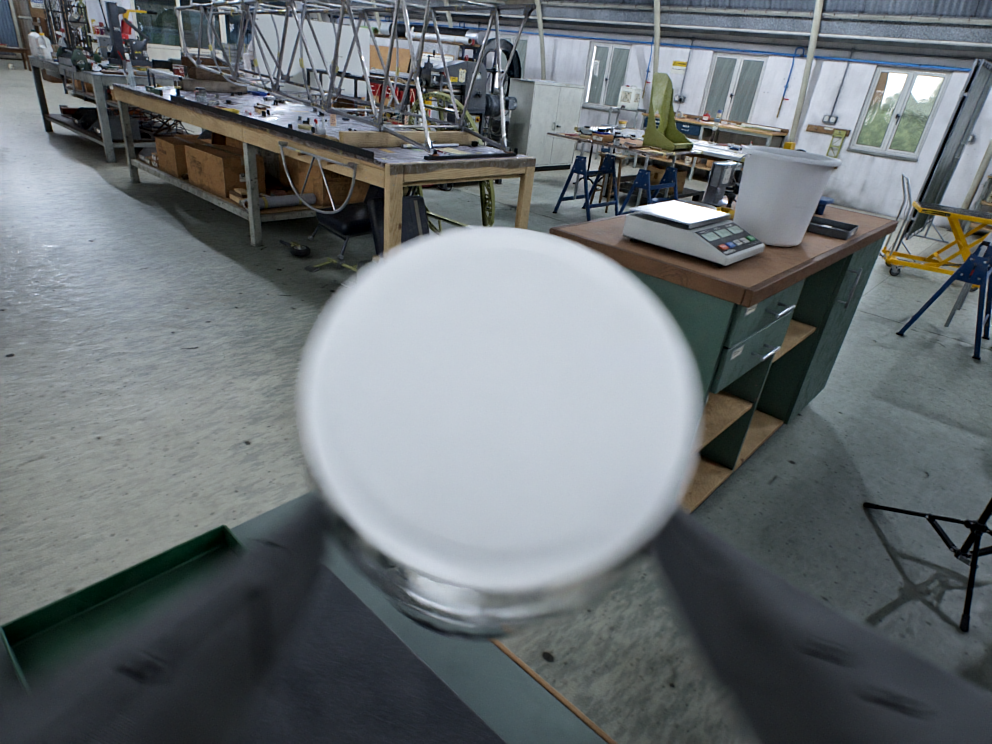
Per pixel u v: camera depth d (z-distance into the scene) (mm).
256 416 2454
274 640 104
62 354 2730
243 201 4506
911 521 2296
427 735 519
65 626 665
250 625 97
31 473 2014
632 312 140
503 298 139
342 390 126
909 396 3298
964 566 2098
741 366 1756
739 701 93
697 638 109
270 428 2390
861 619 1832
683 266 1625
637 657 1627
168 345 2913
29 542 1755
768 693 83
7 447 2119
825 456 2649
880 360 3721
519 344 134
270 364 2853
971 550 2180
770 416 2696
